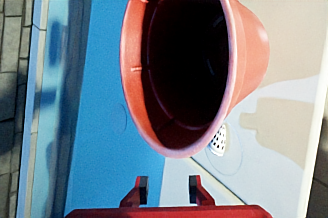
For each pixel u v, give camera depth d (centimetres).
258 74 22.8
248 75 19.2
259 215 17.3
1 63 168.3
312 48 23.5
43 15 125.7
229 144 30.3
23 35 176.7
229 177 30.1
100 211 17.8
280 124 25.5
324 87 22.8
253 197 27.4
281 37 25.9
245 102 28.9
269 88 26.6
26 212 133.0
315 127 23.0
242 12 20.2
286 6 25.7
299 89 24.2
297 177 23.9
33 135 130.2
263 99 27.1
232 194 30.4
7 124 176.3
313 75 23.3
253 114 28.0
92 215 17.4
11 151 181.2
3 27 169.8
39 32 125.6
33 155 131.8
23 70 179.6
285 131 25.0
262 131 27.0
